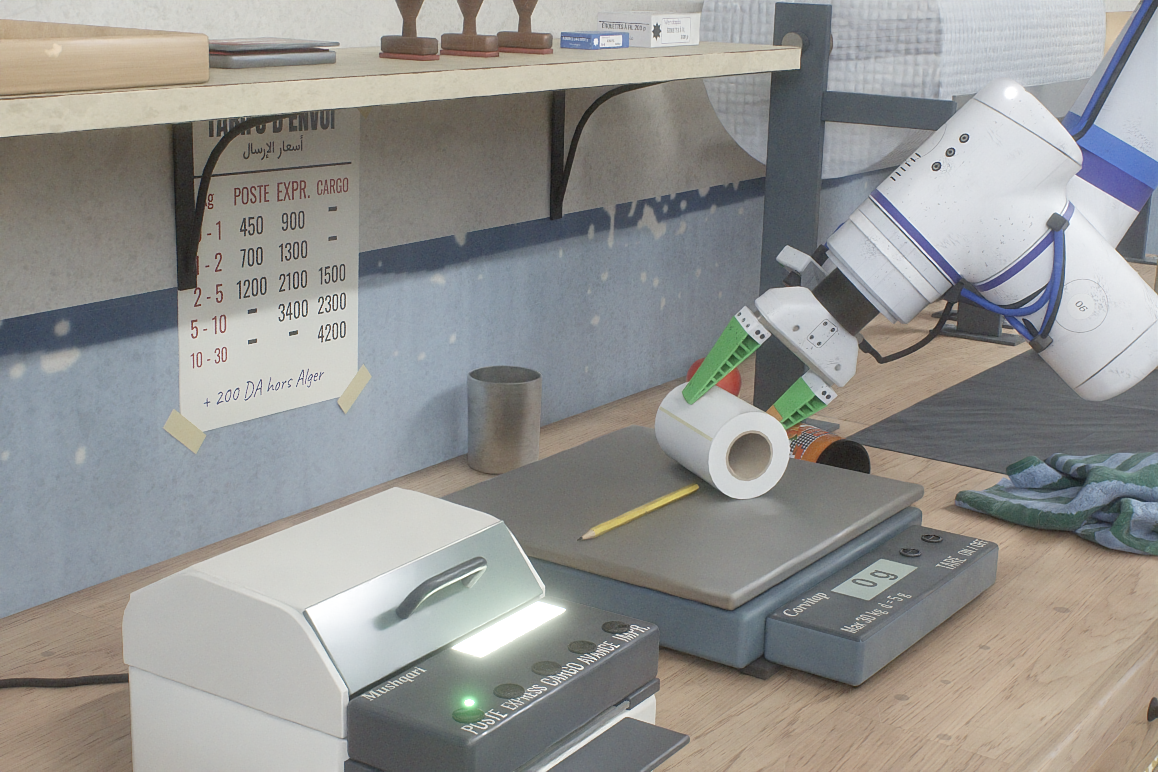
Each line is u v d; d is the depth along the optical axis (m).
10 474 1.232
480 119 1.616
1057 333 1.332
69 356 1.258
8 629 1.221
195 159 1.326
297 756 0.907
